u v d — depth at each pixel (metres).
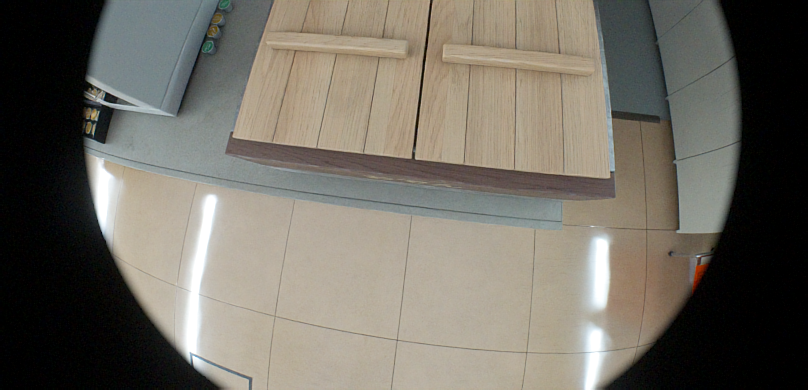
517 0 0.490
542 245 1.311
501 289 1.264
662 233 1.287
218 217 1.410
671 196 1.336
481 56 0.436
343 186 0.644
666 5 1.467
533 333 1.198
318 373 1.181
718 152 1.063
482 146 0.419
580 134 0.417
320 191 0.643
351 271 1.316
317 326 1.246
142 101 0.591
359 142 0.429
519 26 0.475
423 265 1.311
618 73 1.546
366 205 0.630
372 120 0.438
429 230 1.356
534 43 0.464
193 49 0.732
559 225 0.599
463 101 0.440
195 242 1.375
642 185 1.363
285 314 1.265
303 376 1.177
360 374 1.177
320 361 1.198
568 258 1.287
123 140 0.702
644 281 1.227
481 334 1.211
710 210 1.060
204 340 1.225
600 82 0.440
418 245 1.338
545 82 0.444
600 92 0.435
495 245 1.323
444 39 0.473
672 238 1.275
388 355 1.200
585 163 0.405
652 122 1.455
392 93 0.449
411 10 0.493
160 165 0.676
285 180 0.654
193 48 0.731
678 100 1.364
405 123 0.434
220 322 1.255
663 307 1.176
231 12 0.804
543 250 1.304
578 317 1.205
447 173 0.421
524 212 0.611
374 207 0.628
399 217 1.379
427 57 0.465
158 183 1.474
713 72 1.121
